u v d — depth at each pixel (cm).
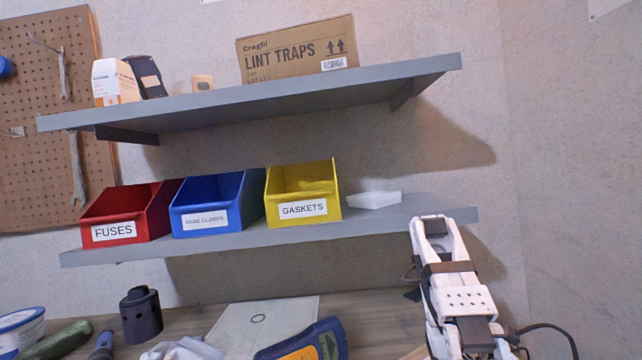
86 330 63.4
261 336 57.4
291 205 48.9
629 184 42.4
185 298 76.6
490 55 68.2
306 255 73.7
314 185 70.4
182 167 74.8
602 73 44.4
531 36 58.2
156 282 76.9
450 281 29.8
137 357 55.8
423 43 69.1
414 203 55.7
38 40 73.3
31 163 75.2
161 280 76.8
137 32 73.8
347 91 55.4
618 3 40.5
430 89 69.5
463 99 69.1
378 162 71.3
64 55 73.1
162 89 67.4
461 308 26.6
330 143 71.9
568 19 49.1
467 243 70.8
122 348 59.7
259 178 65.2
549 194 58.7
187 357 48.7
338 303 66.9
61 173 74.7
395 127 70.6
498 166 69.4
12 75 74.2
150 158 75.3
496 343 24.9
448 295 27.9
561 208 56.0
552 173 57.2
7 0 75.8
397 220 47.0
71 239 78.0
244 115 65.2
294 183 70.6
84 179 74.3
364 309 62.7
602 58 44.1
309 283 74.1
